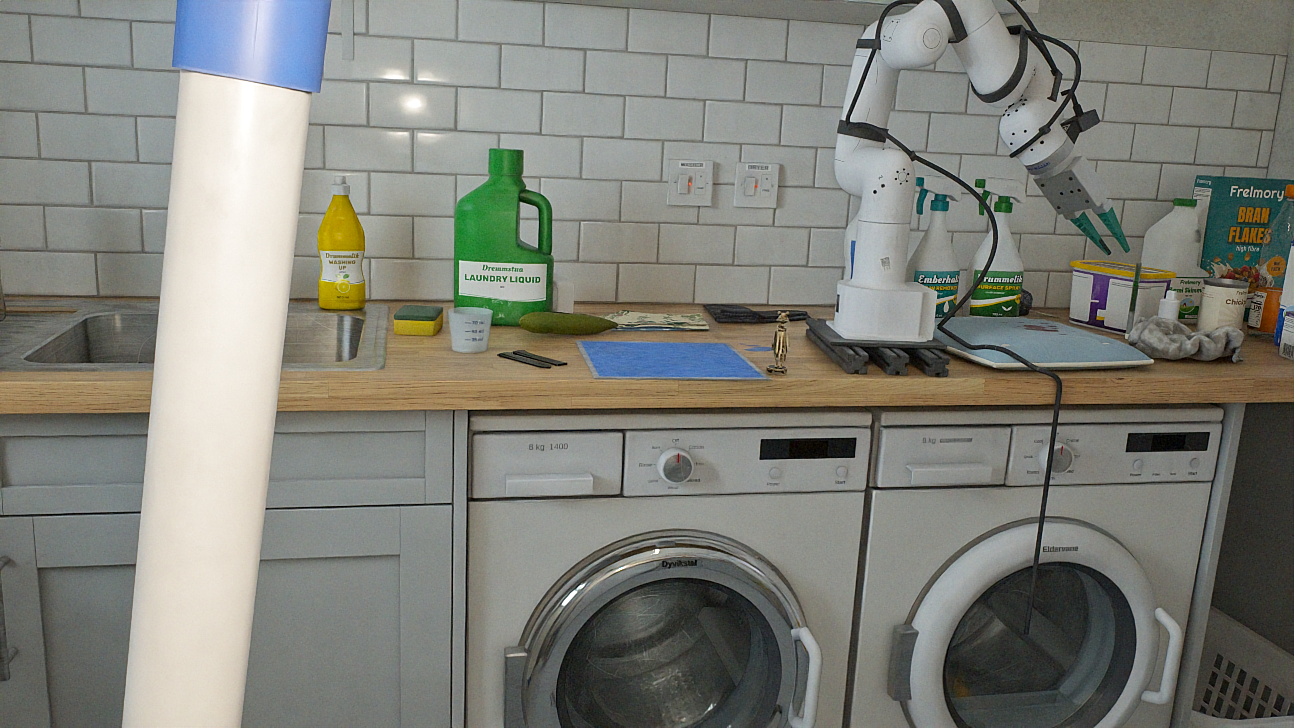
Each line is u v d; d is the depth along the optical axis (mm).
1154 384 1641
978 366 1660
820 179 2098
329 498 1454
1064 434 1690
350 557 1487
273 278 201
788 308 2110
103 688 1456
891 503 1658
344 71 1873
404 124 1913
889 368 1565
